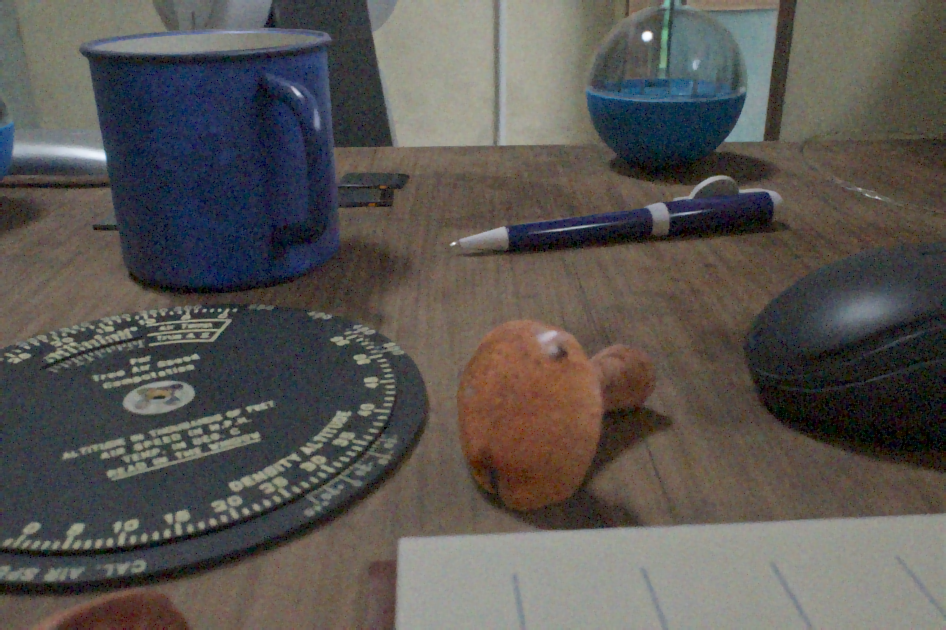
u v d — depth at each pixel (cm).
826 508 18.1
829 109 85.8
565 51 213.0
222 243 29.0
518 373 17.8
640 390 20.9
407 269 31.9
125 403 21.8
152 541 16.8
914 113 69.5
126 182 28.9
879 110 75.4
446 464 19.9
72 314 28.4
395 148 50.8
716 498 18.5
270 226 29.4
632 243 34.2
